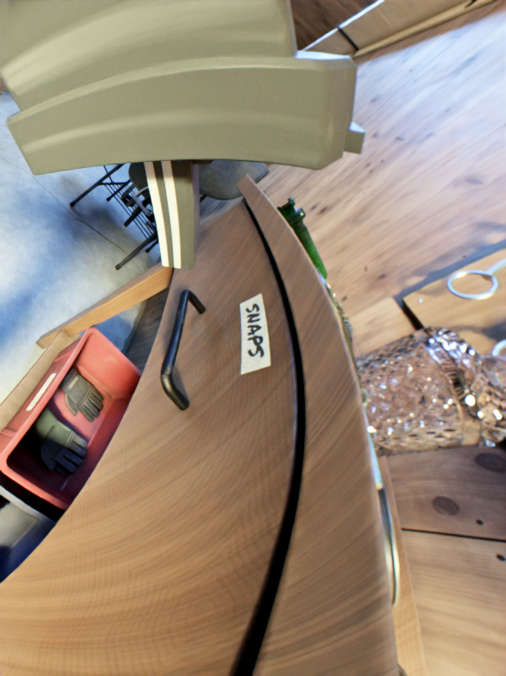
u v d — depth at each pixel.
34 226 1.263
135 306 1.255
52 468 0.502
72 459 0.533
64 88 0.050
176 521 0.059
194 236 0.073
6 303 0.979
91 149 0.060
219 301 0.170
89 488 0.127
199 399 0.117
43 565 0.079
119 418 0.588
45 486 0.435
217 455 0.073
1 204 1.259
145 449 0.122
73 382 0.654
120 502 0.097
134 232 1.645
